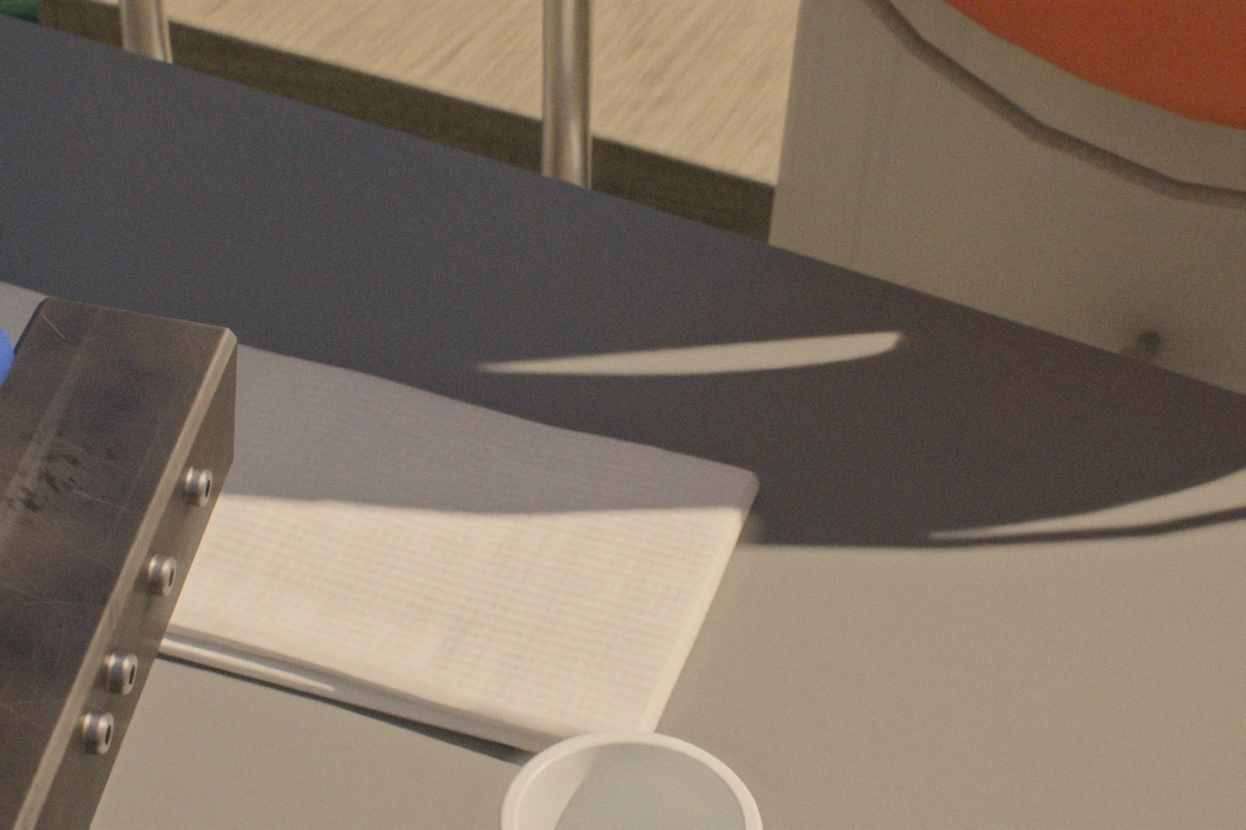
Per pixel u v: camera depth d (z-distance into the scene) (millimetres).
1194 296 1095
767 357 904
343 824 699
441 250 946
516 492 813
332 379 852
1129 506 848
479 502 808
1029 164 1091
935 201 1123
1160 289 1101
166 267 923
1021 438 875
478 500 808
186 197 964
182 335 329
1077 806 727
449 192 980
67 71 1039
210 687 741
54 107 1014
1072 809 726
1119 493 853
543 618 760
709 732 742
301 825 698
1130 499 851
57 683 273
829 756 737
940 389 896
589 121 1474
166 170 979
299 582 769
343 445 822
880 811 720
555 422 862
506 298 922
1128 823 722
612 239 961
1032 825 719
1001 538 828
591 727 720
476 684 733
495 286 928
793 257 960
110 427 311
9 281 908
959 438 872
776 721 748
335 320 903
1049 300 1129
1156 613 802
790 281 946
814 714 752
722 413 874
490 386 877
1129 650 786
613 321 915
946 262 1141
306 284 920
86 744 275
